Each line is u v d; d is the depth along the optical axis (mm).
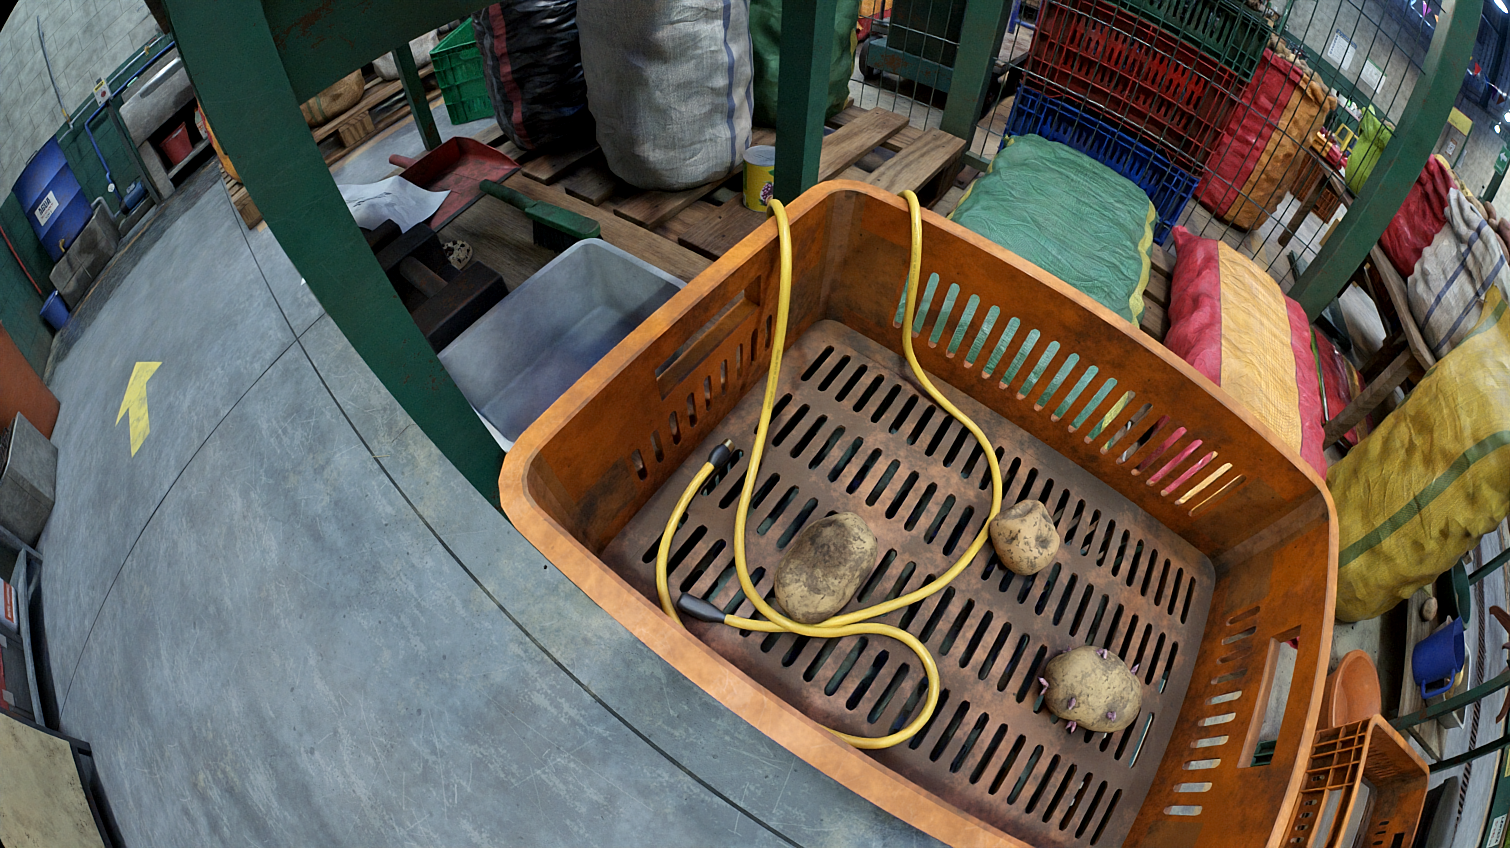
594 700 629
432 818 514
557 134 1001
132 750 390
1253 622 289
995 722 330
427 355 263
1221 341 598
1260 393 550
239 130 109
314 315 992
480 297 552
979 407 473
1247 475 311
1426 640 399
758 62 939
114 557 608
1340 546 591
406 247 596
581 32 684
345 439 818
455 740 579
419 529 738
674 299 321
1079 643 358
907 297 400
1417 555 400
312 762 519
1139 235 725
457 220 833
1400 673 517
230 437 809
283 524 720
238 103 101
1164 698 327
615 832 537
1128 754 306
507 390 630
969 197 742
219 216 1364
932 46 1322
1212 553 384
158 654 532
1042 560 358
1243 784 194
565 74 891
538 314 618
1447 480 330
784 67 418
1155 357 317
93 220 1168
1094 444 413
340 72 170
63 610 471
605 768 582
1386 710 482
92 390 882
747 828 549
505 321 579
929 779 311
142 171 1403
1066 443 436
